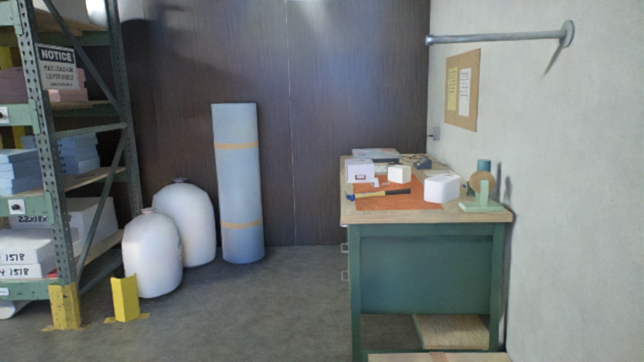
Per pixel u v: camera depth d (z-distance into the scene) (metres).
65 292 2.762
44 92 2.608
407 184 2.557
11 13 2.493
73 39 2.937
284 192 4.033
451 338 2.173
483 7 2.337
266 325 2.767
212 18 3.745
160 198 3.602
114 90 3.906
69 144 3.373
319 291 3.208
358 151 3.475
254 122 3.641
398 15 3.677
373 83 3.798
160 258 3.111
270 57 3.790
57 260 2.792
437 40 1.502
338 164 3.958
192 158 4.004
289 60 3.788
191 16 3.749
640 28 1.145
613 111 1.254
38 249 2.852
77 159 3.410
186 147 3.985
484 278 2.081
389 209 2.041
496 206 1.968
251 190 3.683
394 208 2.056
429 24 3.682
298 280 3.403
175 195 3.583
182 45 3.801
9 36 3.516
